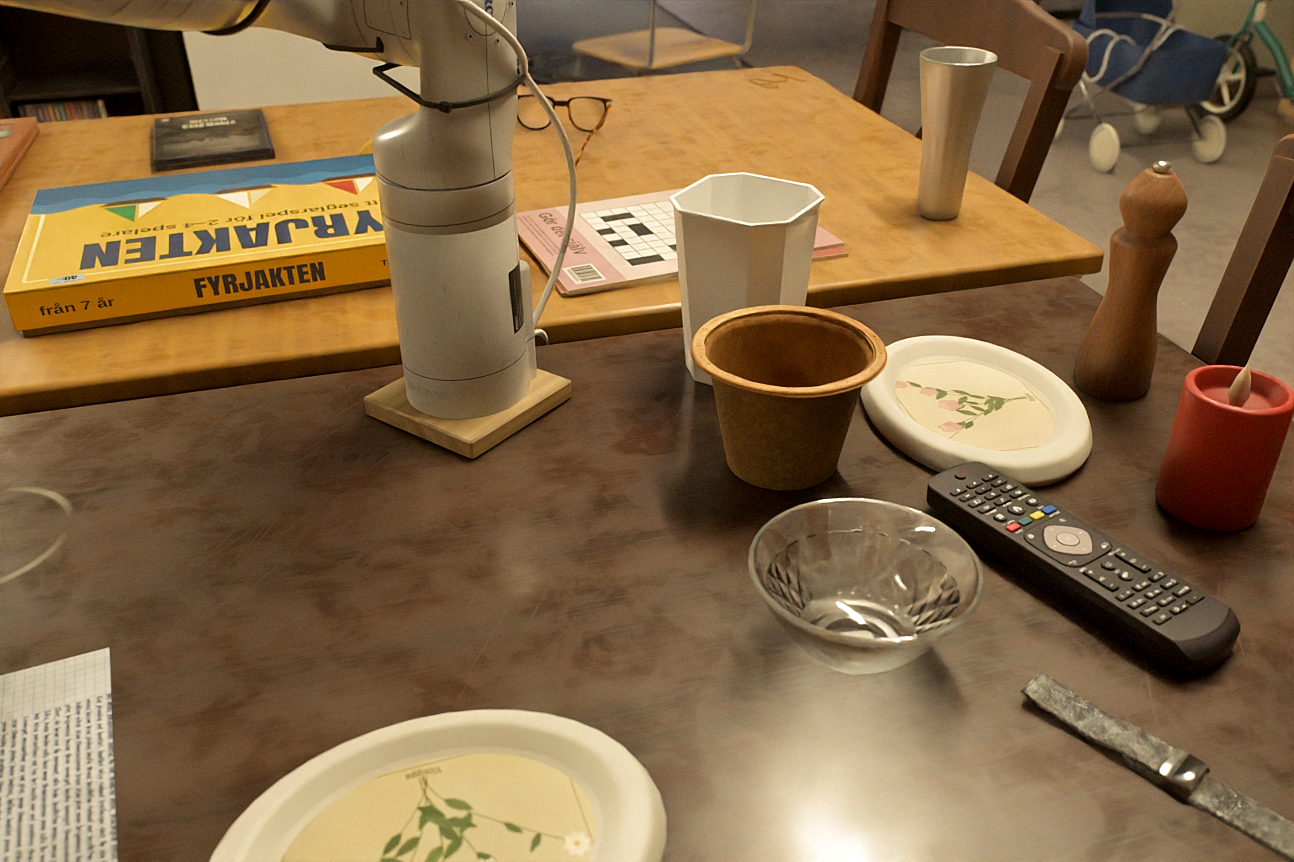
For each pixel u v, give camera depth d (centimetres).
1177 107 430.0
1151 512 73.3
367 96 259.1
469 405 80.5
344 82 256.2
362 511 73.9
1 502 75.1
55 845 51.4
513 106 74.1
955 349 90.1
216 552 70.2
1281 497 74.7
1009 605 65.4
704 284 83.5
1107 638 63.0
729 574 68.1
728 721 57.7
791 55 507.1
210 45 244.7
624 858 48.4
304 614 65.1
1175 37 370.4
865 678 60.4
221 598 66.4
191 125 142.7
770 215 88.2
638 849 48.8
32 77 250.1
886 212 118.5
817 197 83.8
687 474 77.5
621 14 586.2
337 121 149.0
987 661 61.4
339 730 57.3
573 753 53.9
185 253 98.3
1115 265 82.2
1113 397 85.8
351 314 97.6
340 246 99.5
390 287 102.5
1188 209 334.6
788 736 56.8
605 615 64.9
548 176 129.2
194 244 100.1
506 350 80.0
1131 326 83.2
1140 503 74.2
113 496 75.6
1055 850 50.9
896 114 423.8
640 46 324.0
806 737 56.8
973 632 63.5
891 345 90.0
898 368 88.1
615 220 114.7
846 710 58.3
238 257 97.4
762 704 58.7
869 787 54.0
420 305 76.7
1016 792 53.7
